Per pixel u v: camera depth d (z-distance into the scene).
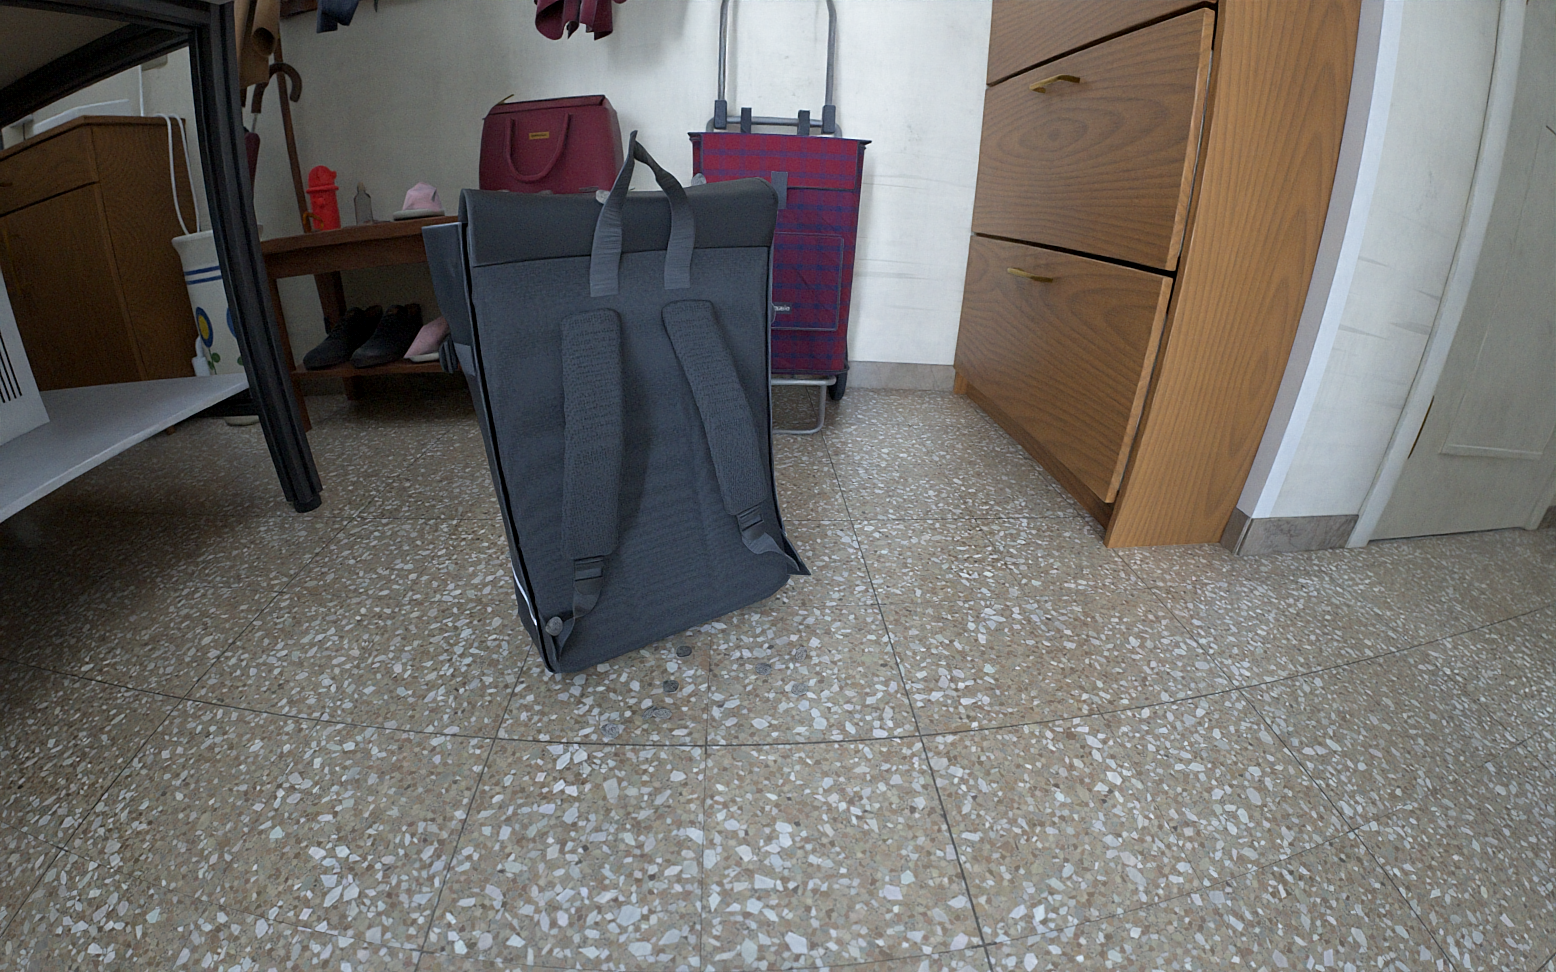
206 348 1.017
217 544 0.689
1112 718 0.520
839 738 0.505
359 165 1.082
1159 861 0.377
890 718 0.527
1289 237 0.599
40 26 0.316
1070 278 0.862
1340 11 0.454
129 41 0.434
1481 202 0.527
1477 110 0.471
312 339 1.257
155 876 0.278
